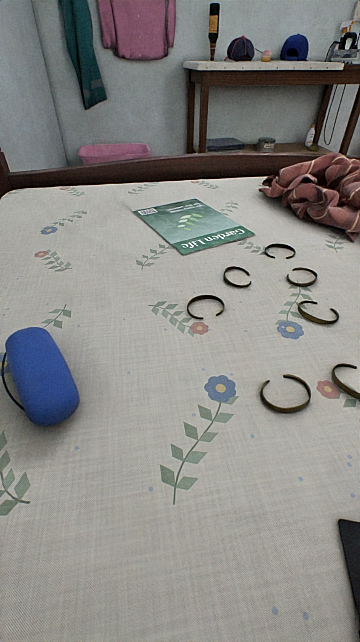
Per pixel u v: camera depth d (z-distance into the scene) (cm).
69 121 228.4
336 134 266.4
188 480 30.4
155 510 28.4
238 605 23.6
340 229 74.1
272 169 111.3
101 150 238.7
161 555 25.9
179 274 58.7
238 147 224.4
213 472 31.0
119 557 25.8
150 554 25.9
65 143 237.1
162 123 239.2
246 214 80.4
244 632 22.5
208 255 64.3
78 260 62.5
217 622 22.9
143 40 201.5
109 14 190.6
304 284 55.0
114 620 22.9
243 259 63.1
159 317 49.2
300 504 28.7
